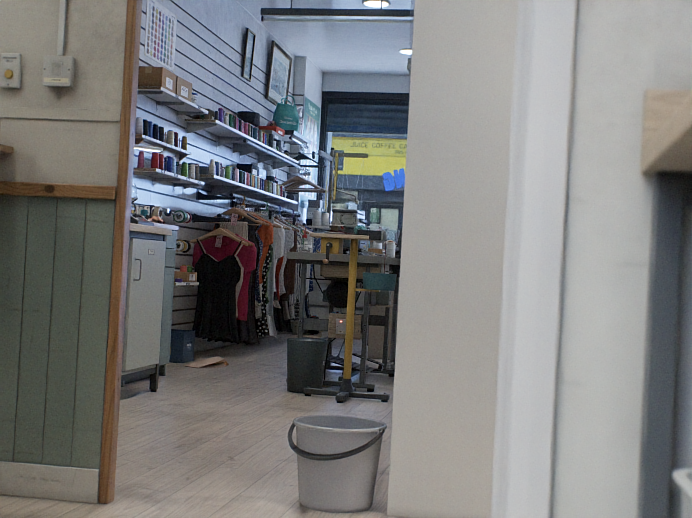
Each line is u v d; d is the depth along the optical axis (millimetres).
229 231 7604
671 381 1187
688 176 1194
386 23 9081
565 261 1257
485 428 2980
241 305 7631
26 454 3024
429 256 3017
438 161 3018
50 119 3036
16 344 3036
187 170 7061
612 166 1249
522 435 1249
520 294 1255
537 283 1248
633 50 1248
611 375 1245
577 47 1259
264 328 8276
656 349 1190
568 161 1258
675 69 1239
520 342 1253
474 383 2988
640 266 1242
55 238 3026
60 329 3013
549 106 1250
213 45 8043
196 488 3242
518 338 1254
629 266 1244
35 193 3024
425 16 3033
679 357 1232
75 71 3025
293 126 9874
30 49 3050
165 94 6604
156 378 5510
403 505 3016
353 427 3247
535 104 1255
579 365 1251
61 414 3007
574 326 1253
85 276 3004
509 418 1265
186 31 7419
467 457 2987
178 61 7287
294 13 8285
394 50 10171
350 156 7060
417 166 3029
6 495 3025
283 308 9021
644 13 1247
